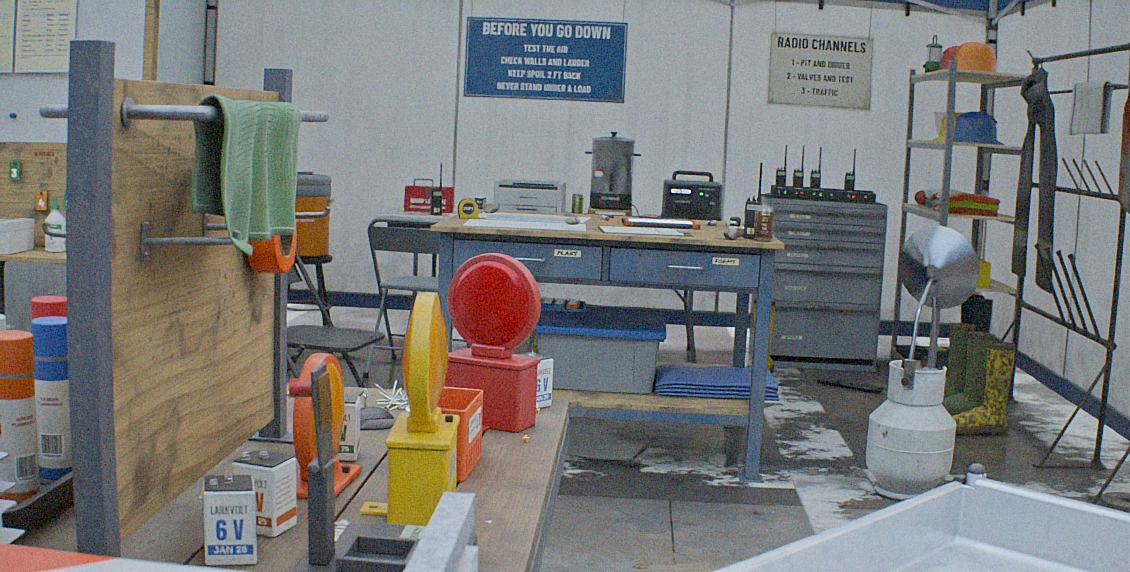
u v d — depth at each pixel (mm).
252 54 6807
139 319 1420
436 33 6737
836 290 6291
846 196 6350
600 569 3305
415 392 1590
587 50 6705
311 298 6978
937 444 3960
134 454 1417
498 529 1648
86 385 1285
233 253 1770
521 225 4283
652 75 6715
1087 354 4996
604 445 4639
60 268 5109
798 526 3740
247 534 1442
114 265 1337
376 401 2367
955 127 5863
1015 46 6190
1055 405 5638
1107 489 4198
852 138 6708
